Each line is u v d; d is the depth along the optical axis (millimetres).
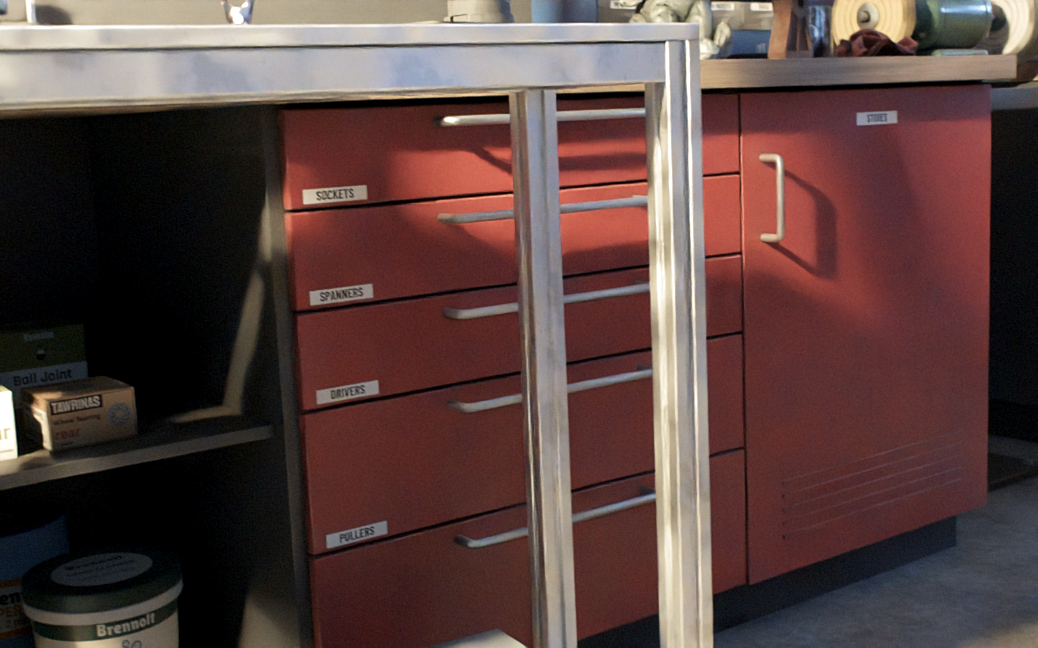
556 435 1565
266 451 1635
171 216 1793
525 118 1497
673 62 1259
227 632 1816
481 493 1742
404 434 1662
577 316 1809
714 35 2022
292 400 1587
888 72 2080
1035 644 2024
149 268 1885
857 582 2315
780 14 2134
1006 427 3241
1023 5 2865
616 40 1225
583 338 1819
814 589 2250
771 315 2035
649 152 1297
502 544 1771
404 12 2369
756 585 2163
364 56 1104
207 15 2154
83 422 1532
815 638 2082
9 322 1989
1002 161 3147
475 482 1734
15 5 1977
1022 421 3202
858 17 2671
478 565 1750
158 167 1809
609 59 1225
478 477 1737
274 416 1603
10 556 1776
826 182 2079
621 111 1766
